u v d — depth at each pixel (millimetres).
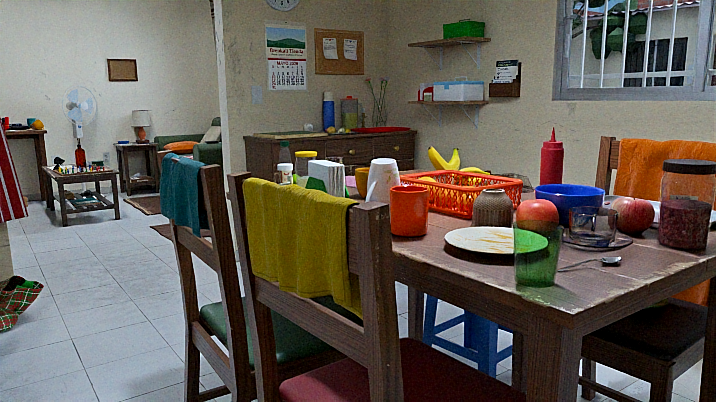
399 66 3850
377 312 697
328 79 3686
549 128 2913
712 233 1118
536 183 3022
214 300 2813
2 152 2596
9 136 5391
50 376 2061
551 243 1057
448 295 1006
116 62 5904
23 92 5461
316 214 764
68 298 2866
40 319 2597
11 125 5344
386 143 3563
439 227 1196
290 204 820
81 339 2375
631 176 1640
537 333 826
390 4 3851
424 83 3417
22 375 2071
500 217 1134
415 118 3777
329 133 3323
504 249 992
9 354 2243
